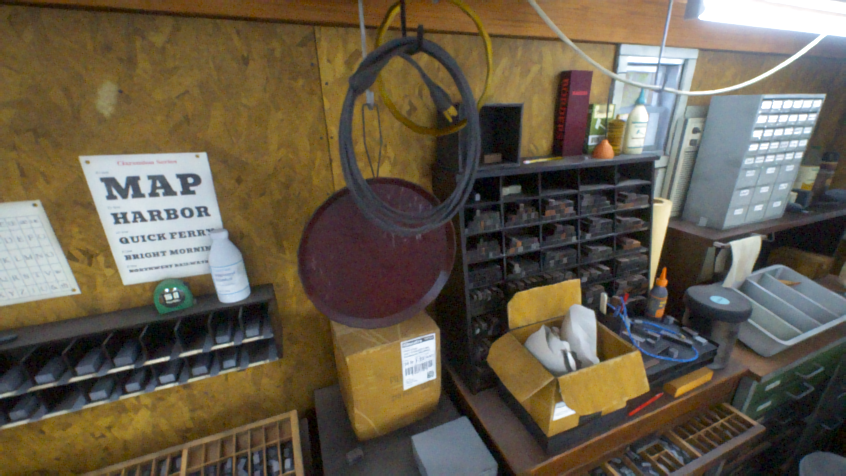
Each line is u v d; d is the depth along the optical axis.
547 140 1.190
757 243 1.290
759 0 0.812
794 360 1.200
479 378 1.042
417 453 0.873
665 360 0.996
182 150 0.808
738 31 1.314
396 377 0.938
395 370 0.929
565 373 0.827
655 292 1.146
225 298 0.882
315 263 0.668
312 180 0.940
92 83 0.713
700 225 1.395
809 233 1.823
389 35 0.894
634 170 1.241
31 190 0.731
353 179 0.496
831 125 1.860
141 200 0.808
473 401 1.025
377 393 0.931
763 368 1.165
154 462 0.906
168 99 0.767
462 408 1.115
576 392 0.791
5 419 0.727
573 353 0.924
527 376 0.819
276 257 0.971
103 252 0.814
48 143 0.717
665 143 1.417
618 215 1.189
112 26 0.696
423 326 0.962
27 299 0.788
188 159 0.817
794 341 1.153
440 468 0.832
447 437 0.910
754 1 0.807
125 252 0.830
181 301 0.856
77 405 0.769
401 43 0.458
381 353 0.895
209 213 0.871
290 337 1.067
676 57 1.266
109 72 0.717
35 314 0.804
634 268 1.225
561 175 1.132
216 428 1.073
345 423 1.033
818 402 1.549
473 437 0.909
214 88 0.792
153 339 0.831
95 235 0.798
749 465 1.463
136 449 0.999
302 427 1.041
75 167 0.745
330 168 0.947
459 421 0.955
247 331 0.869
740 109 1.230
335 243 0.670
